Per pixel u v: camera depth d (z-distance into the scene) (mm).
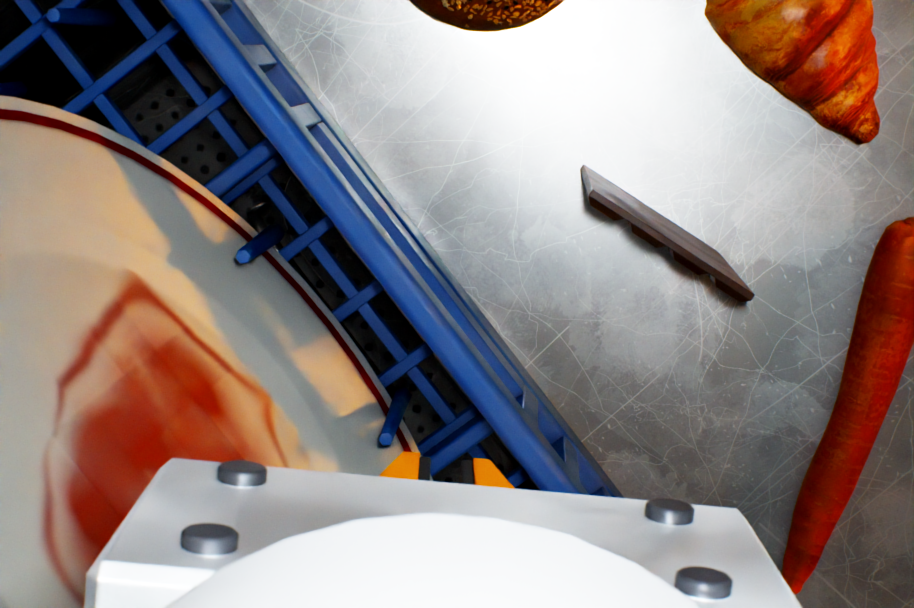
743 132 684
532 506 196
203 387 610
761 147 685
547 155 689
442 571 127
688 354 701
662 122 685
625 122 686
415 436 968
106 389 563
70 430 535
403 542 135
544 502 199
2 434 508
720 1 652
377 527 140
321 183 596
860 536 711
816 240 690
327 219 687
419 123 690
